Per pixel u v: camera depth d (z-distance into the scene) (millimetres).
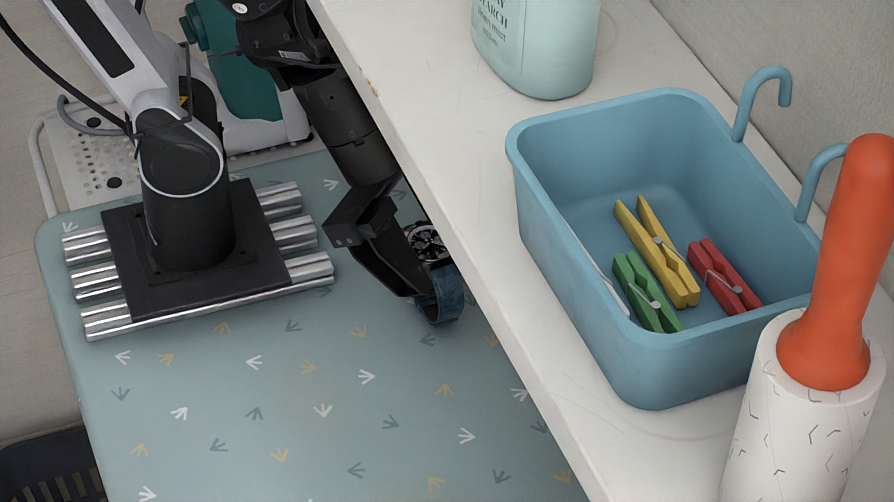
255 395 1150
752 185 723
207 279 1200
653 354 651
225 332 1196
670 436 683
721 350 666
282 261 1216
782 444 587
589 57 839
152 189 1121
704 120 754
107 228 1238
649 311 719
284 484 1092
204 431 1124
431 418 1139
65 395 1901
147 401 1143
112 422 1128
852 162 508
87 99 1168
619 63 878
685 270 739
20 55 1539
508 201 792
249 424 1130
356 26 898
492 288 747
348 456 1111
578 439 681
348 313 1213
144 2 1277
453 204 789
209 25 1299
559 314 736
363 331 1200
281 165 1337
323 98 1090
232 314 1209
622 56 883
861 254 527
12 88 1563
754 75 711
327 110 1095
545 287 748
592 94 857
